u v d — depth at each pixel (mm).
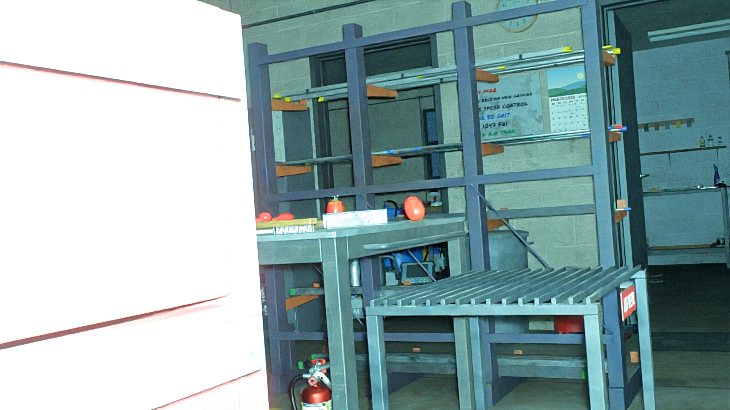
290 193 3874
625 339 4716
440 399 3600
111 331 295
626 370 3241
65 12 251
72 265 279
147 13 322
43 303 267
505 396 3568
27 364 244
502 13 3349
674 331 4889
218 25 364
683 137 9189
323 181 6086
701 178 9112
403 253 7684
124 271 301
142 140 314
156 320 318
